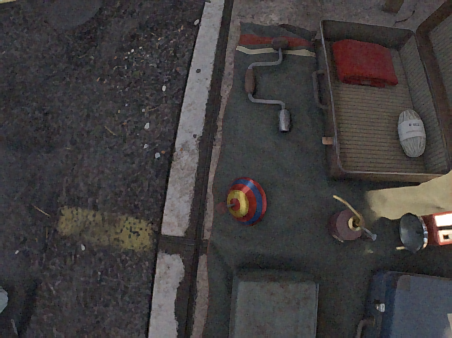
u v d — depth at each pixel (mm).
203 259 678
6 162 790
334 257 657
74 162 776
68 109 837
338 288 632
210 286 651
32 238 707
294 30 872
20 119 839
